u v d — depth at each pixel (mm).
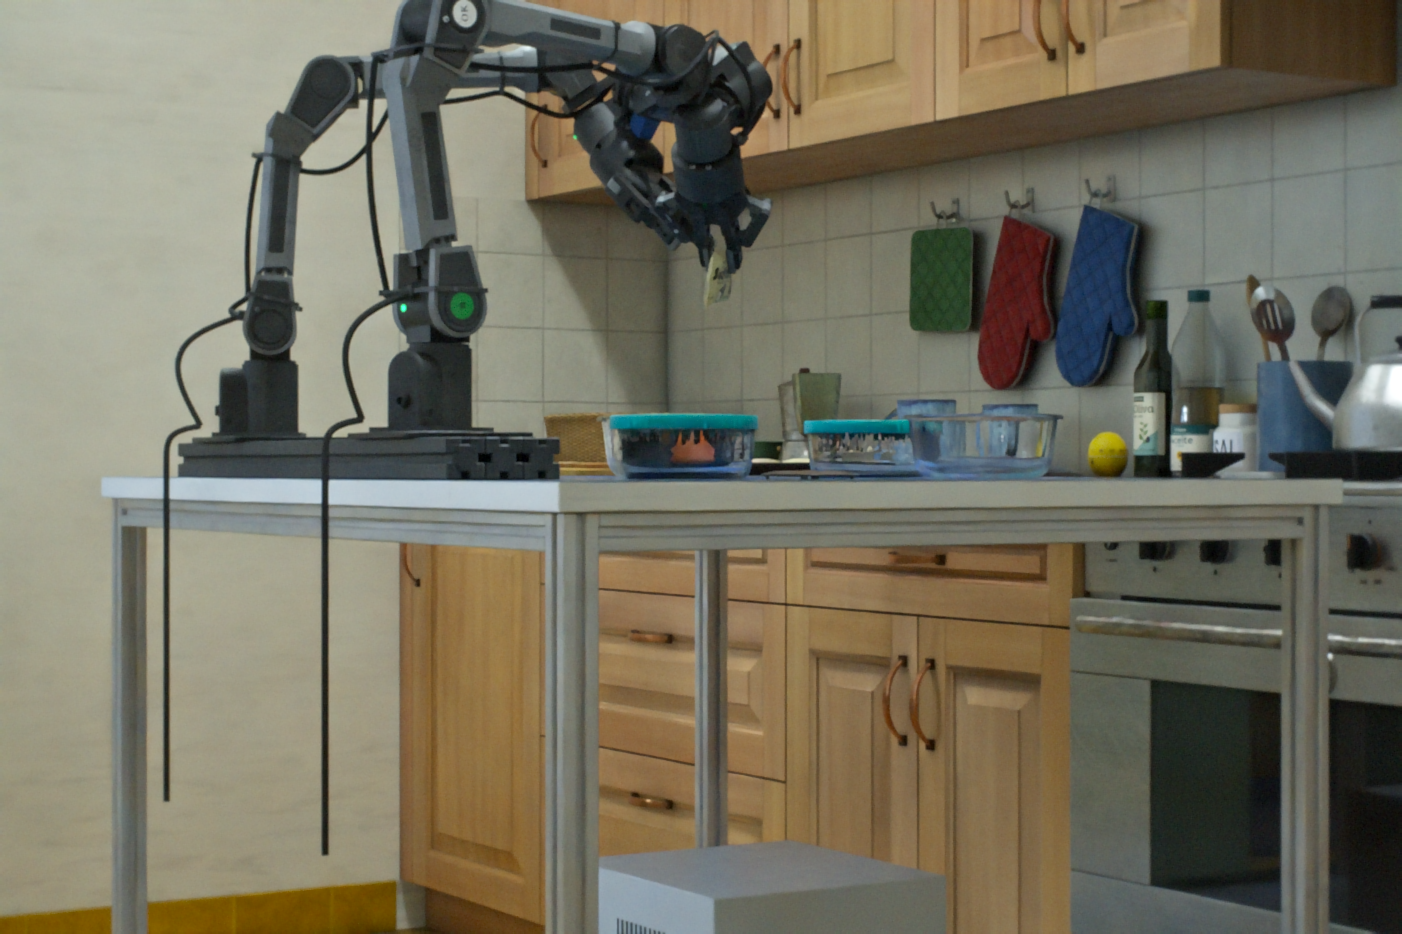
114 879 3206
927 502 2353
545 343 5242
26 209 4690
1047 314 4262
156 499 3071
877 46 4162
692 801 4116
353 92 2902
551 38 2583
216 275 4880
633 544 2206
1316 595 2623
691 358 5309
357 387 5032
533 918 4587
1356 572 2900
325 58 2889
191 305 4855
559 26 2585
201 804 4865
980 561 3472
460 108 5148
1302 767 2611
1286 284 3835
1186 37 3531
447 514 2368
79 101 4742
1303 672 2609
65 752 4728
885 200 4718
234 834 4899
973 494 2380
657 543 2218
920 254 4565
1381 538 2867
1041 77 3801
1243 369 3914
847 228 4823
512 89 5209
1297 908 2617
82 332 4745
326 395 4998
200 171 4864
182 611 4845
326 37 4997
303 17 4972
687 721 4135
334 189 5006
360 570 5035
